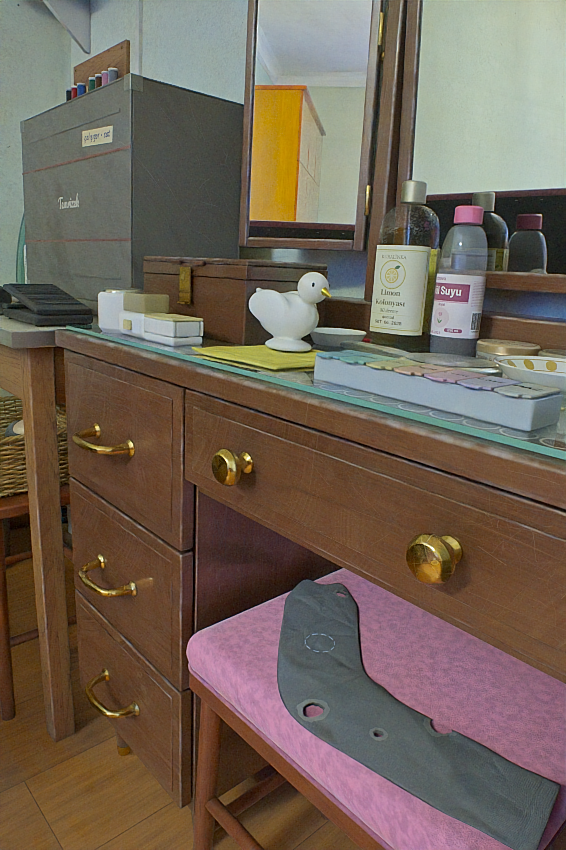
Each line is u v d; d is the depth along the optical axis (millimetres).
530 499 350
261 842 887
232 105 982
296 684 572
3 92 1578
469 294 670
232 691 590
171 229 961
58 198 1098
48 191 1128
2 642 1058
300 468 494
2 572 1032
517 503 355
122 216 927
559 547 337
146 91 877
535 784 465
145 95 877
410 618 701
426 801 449
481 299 680
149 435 679
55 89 1666
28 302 884
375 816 458
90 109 960
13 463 1020
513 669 615
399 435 399
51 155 1097
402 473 417
